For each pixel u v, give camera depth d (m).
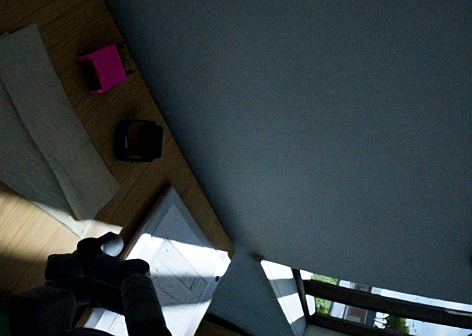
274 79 0.369
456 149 0.318
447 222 0.414
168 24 0.367
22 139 0.284
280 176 0.513
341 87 0.335
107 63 0.341
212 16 0.334
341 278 0.724
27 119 0.278
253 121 0.442
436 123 0.308
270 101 0.399
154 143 0.427
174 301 0.539
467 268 0.474
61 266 0.198
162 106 0.505
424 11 0.228
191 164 0.607
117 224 0.428
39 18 0.275
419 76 0.278
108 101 0.385
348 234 0.559
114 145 0.404
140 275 0.198
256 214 0.650
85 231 0.376
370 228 0.514
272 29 0.316
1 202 0.270
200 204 0.622
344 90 0.336
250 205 0.631
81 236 0.370
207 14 0.334
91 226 0.385
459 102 0.275
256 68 0.367
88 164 0.355
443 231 0.433
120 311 0.211
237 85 0.402
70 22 0.311
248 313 1.548
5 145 0.267
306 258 0.715
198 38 0.367
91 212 0.366
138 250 0.445
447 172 0.348
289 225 0.626
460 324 0.950
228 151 0.523
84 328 0.143
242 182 0.578
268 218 0.641
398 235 0.494
